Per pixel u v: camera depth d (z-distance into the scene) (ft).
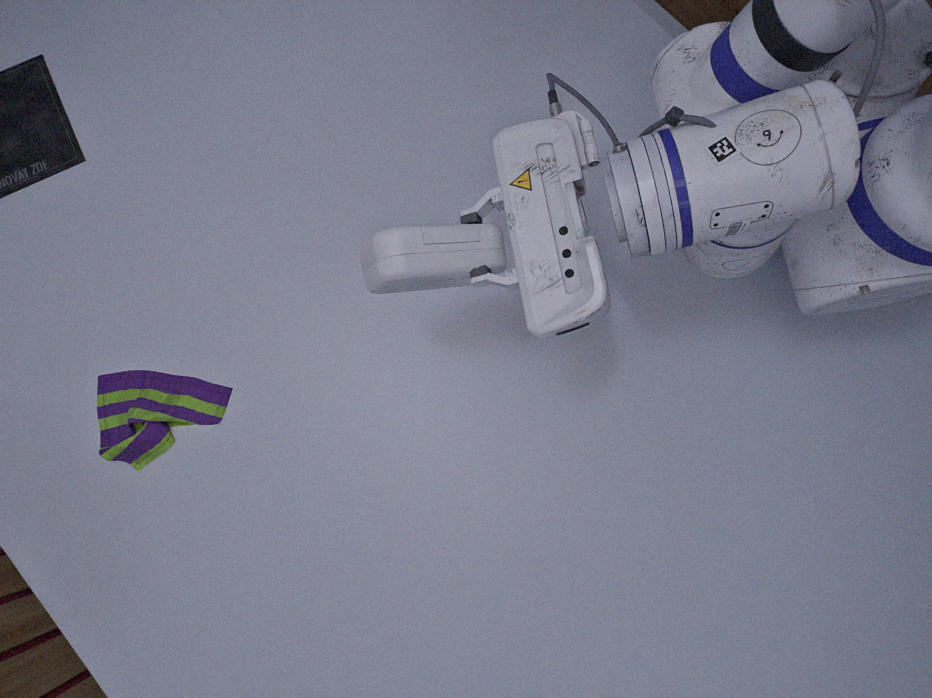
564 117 1.567
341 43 2.874
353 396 2.509
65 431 2.474
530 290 1.485
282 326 2.573
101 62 2.848
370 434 2.475
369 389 2.516
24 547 2.376
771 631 2.318
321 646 2.301
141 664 2.286
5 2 2.918
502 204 1.609
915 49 1.772
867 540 2.391
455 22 2.901
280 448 2.462
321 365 2.537
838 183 1.235
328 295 2.603
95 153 2.746
